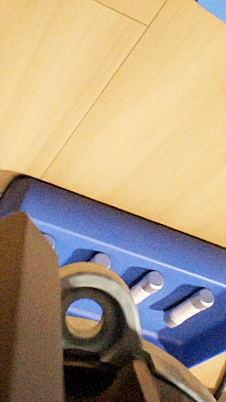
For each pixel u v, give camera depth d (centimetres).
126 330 6.9
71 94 14.9
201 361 24.5
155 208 18.6
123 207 18.7
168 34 13.1
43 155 17.0
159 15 12.7
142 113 15.2
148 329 25.5
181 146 16.1
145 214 18.9
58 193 17.9
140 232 18.6
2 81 14.8
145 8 12.6
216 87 14.2
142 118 15.3
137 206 18.6
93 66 14.1
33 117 15.8
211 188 17.4
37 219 17.2
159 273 21.4
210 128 15.4
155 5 12.6
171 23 12.9
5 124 16.1
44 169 17.6
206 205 18.1
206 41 13.2
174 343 26.0
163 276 21.6
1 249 5.2
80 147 16.6
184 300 23.0
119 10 12.8
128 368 6.6
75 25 13.2
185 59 13.6
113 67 14.1
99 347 7.2
